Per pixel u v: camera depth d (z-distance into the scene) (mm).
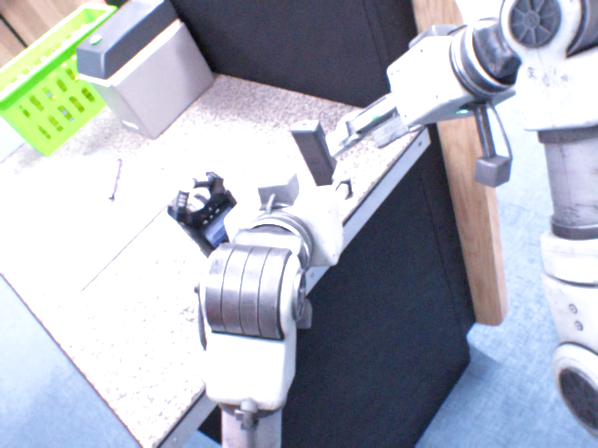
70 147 1050
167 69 915
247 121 875
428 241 924
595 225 389
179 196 556
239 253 368
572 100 358
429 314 1042
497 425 1244
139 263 744
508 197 1652
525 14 354
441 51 427
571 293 410
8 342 2086
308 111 829
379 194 689
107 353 656
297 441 833
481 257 1031
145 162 910
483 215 915
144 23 860
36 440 1720
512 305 1421
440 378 1225
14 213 964
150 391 594
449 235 980
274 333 360
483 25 392
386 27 635
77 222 863
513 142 1790
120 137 1000
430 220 901
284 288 352
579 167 381
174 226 768
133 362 631
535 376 1283
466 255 1065
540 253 1489
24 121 1002
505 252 1532
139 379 611
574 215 397
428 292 1001
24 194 996
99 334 682
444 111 448
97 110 1099
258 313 353
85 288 752
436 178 864
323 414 865
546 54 358
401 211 818
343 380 874
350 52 704
